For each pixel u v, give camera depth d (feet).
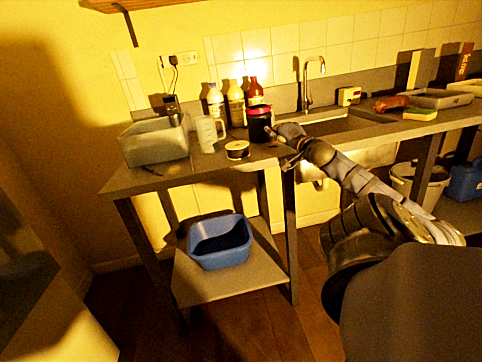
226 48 3.707
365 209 0.829
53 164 4.064
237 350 3.474
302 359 3.250
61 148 3.969
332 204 5.594
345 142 2.587
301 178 3.068
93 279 5.165
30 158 3.955
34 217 4.008
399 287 0.466
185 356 3.506
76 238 4.802
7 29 3.167
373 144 2.638
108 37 3.397
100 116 3.851
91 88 3.649
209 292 3.629
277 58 3.904
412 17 3.982
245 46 3.741
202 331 3.802
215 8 3.463
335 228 0.907
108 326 4.126
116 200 2.506
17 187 3.801
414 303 0.424
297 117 3.940
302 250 5.039
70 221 4.607
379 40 4.059
